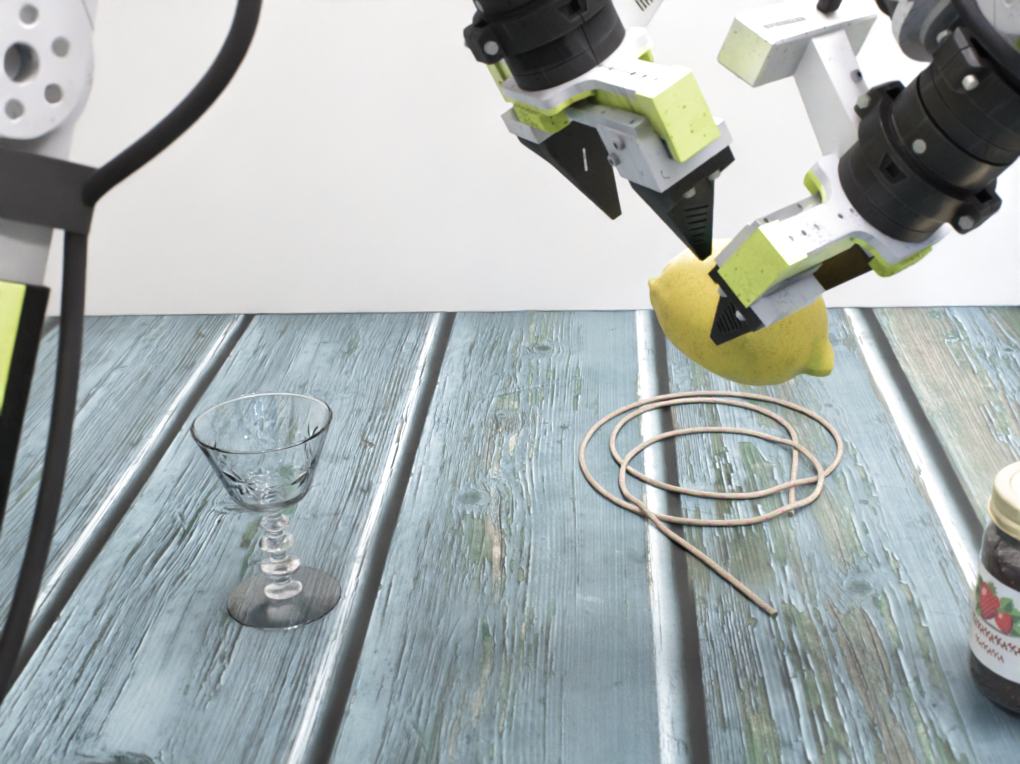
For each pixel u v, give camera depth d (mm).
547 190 1168
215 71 388
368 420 1018
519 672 721
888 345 1114
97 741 681
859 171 596
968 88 533
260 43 1131
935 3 567
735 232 1173
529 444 971
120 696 715
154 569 832
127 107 1162
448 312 1222
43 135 405
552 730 676
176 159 1178
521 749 663
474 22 600
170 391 1081
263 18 1122
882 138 577
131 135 1172
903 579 790
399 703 700
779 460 934
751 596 774
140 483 937
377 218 1189
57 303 1245
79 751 674
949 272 1176
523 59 592
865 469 917
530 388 1061
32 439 1009
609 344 1138
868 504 873
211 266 1219
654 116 543
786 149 1139
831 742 660
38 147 404
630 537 846
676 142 545
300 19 1120
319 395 1063
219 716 696
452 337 1166
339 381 1087
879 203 592
